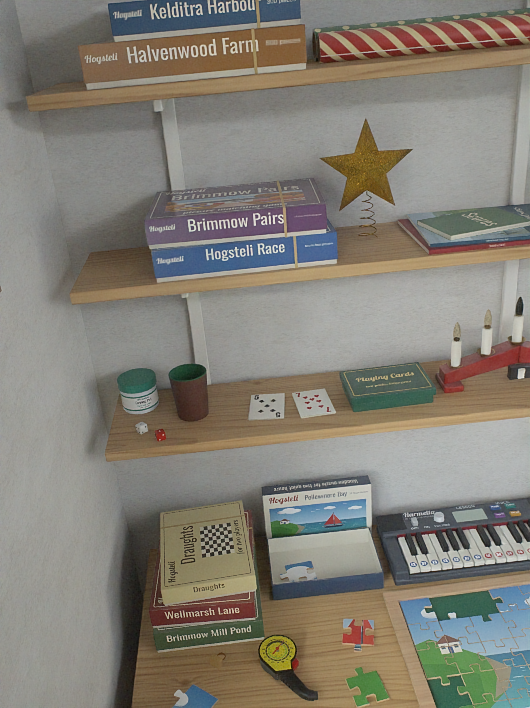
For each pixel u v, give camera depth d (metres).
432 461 1.497
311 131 1.177
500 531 1.430
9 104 0.984
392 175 1.219
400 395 1.213
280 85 0.936
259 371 1.373
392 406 1.225
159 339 1.329
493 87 1.164
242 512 1.402
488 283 1.321
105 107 1.139
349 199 1.128
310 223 1.030
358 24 1.041
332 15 1.101
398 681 1.177
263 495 1.434
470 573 1.363
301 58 0.927
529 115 1.176
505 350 1.241
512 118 1.189
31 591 0.866
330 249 1.052
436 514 1.463
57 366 1.092
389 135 1.188
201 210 1.044
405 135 1.190
